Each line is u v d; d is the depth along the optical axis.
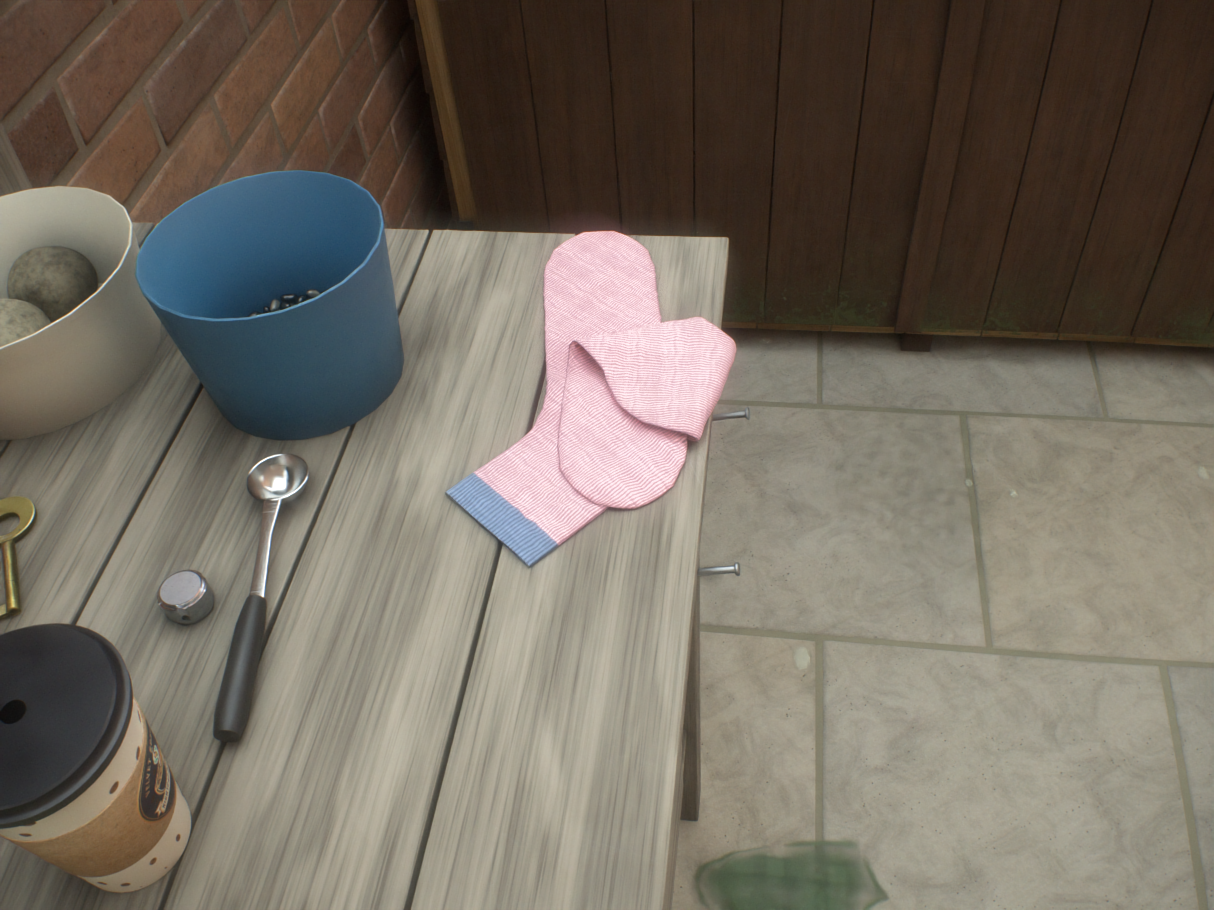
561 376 0.629
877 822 1.301
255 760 0.482
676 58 1.479
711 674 1.455
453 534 0.561
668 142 1.579
